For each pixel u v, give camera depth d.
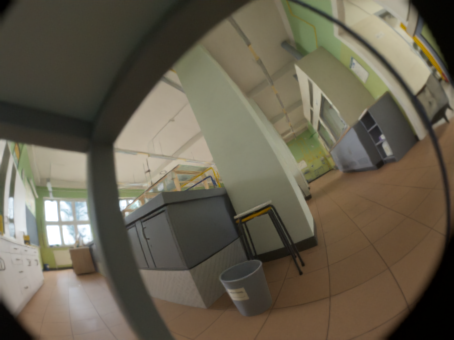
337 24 0.083
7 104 0.062
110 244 0.128
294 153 10.629
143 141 5.125
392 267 0.178
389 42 0.698
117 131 0.182
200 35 0.114
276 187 1.227
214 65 1.813
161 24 0.100
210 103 1.771
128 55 0.133
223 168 1.567
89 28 0.082
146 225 1.110
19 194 1.229
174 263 0.883
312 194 3.836
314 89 2.427
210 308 0.674
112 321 0.508
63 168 4.187
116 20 0.091
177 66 2.319
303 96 3.496
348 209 1.157
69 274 2.163
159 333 0.089
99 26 0.086
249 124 1.446
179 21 0.095
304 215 1.047
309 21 1.743
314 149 9.717
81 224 4.847
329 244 0.809
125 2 0.078
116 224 0.148
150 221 1.077
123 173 6.505
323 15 0.091
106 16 0.081
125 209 2.700
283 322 0.338
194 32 0.109
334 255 0.634
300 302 0.420
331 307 0.268
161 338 0.084
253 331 0.352
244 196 1.393
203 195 1.304
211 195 1.391
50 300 0.485
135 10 0.090
